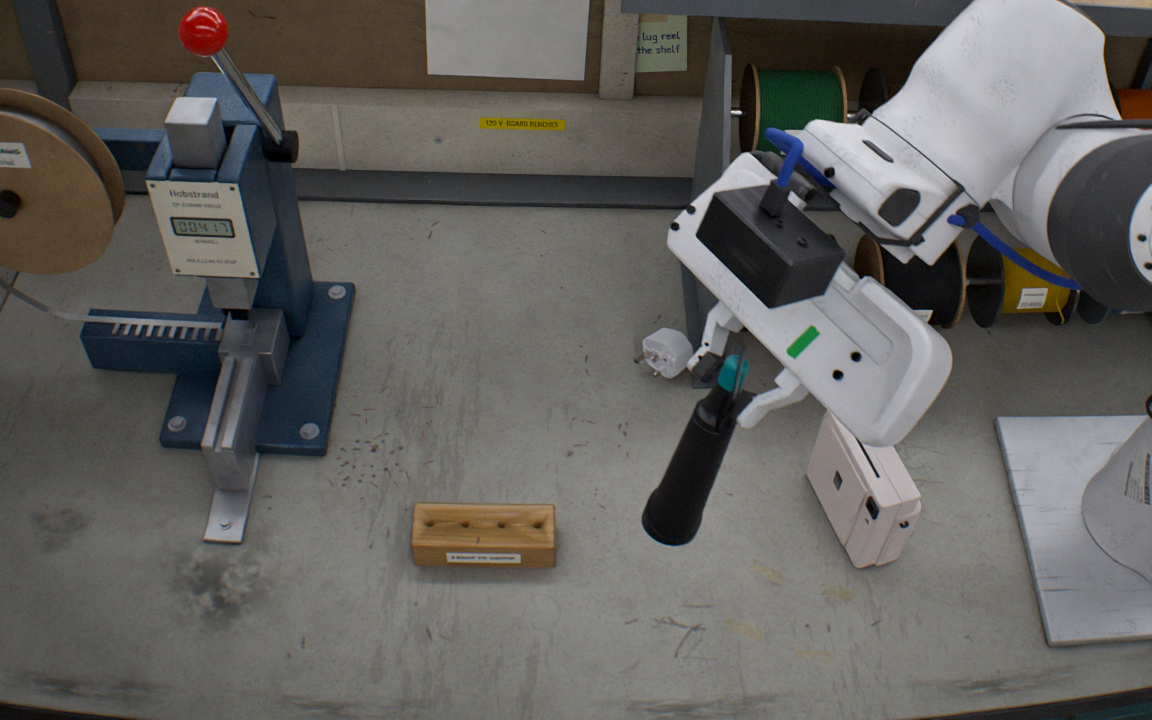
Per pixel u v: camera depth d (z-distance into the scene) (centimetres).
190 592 92.0
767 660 94.3
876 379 60.4
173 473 102.0
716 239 59.0
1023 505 109.0
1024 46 61.3
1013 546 106.2
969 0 102.1
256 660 87.8
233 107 98.7
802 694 91.8
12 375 108.0
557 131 140.5
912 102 63.4
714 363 66.5
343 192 137.8
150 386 110.1
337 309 120.4
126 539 95.1
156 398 109.0
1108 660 96.0
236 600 92.2
